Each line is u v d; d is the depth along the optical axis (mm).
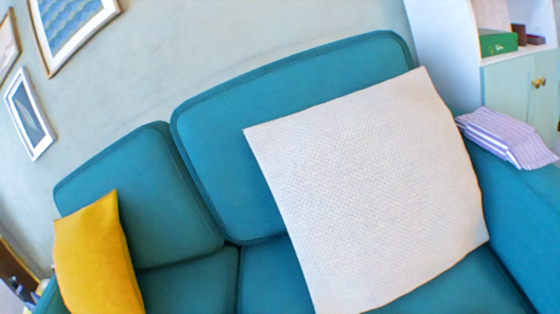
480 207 331
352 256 310
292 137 377
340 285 322
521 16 445
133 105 690
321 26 624
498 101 434
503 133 288
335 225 320
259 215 529
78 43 522
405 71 435
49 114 645
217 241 618
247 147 485
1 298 661
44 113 637
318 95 440
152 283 587
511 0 449
